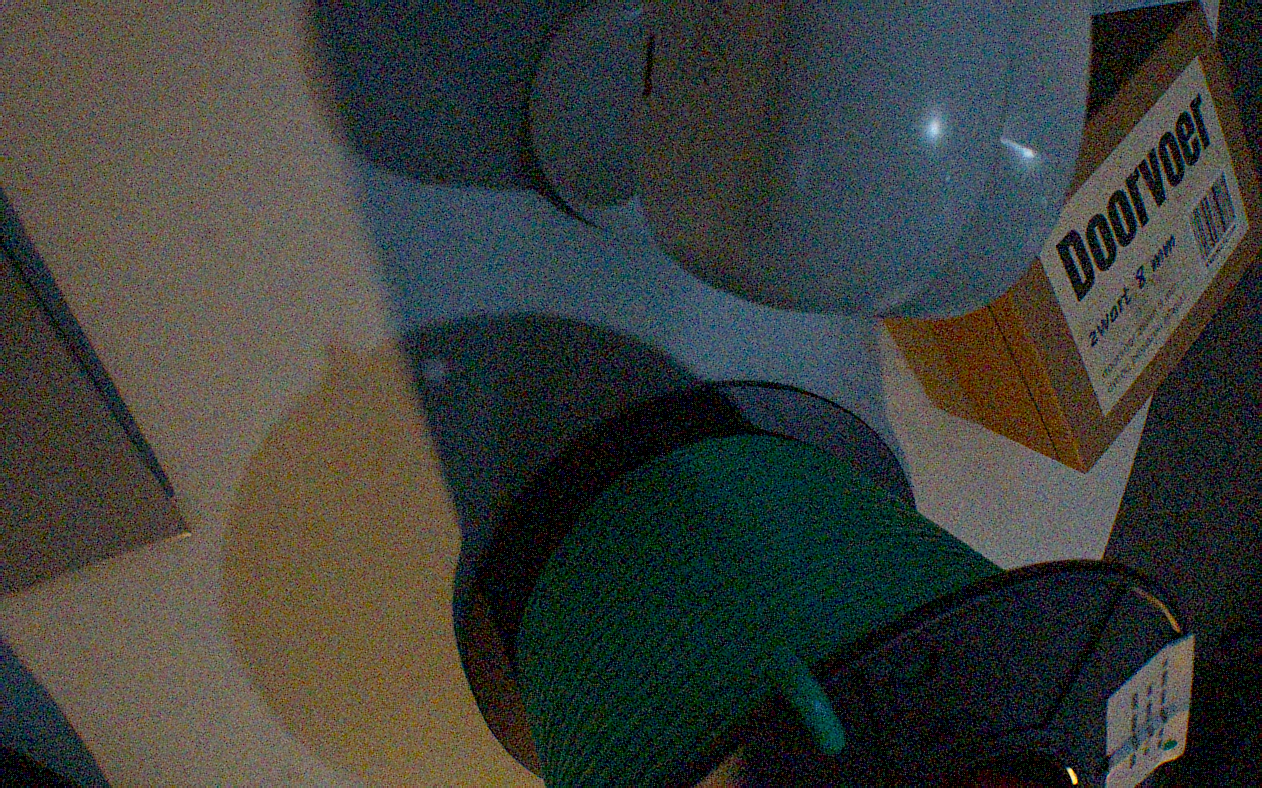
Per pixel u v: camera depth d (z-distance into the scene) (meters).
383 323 0.146
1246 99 1.200
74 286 0.125
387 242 0.143
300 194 0.135
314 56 0.129
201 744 0.155
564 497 0.164
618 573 0.136
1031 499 0.214
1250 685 1.848
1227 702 0.751
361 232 0.141
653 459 0.165
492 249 0.149
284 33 0.127
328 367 0.145
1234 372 1.371
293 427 0.145
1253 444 1.472
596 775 0.103
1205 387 1.342
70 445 0.128
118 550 0.136
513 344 0.155
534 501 0.162
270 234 0.135
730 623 0.108
